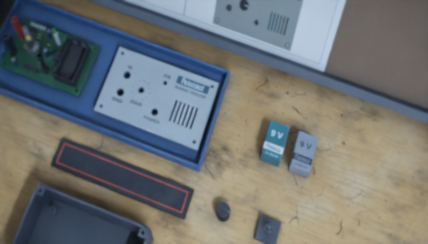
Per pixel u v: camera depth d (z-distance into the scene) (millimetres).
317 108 675
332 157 651
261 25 663
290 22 650
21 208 618
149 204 621
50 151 645
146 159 644
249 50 674
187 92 664
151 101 658
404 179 643
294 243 612
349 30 634
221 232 614
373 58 643
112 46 697
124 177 632
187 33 687
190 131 645
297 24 649
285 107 674
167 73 673
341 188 637
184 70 686
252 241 611
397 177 644
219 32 685
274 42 670
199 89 666
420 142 662
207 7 672
